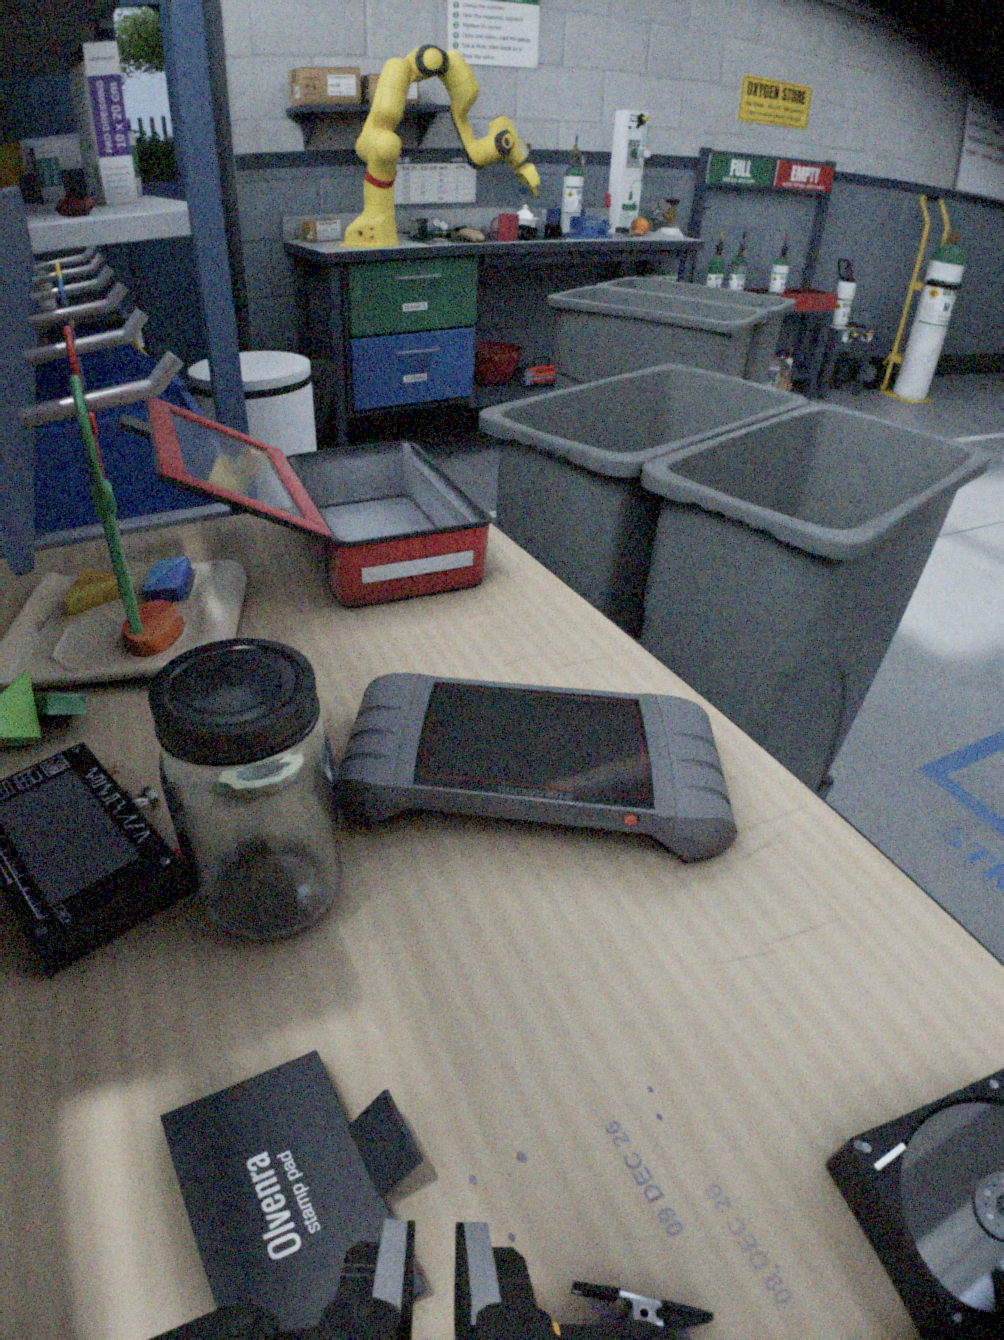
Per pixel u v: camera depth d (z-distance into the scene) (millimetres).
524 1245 276
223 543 769
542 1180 295
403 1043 346
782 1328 244
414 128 2863
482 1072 334
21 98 2430
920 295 4334
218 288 755
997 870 1454
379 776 433
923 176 3814
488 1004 361
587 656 595
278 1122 301
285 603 670
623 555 1024
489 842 443
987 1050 325
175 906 410
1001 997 347
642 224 3008
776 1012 351
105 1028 352
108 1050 343
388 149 2399
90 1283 264
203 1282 266
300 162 2798
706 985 365
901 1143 274
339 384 2853
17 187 513
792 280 3942
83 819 426
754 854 431
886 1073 322
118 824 423
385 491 836
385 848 440
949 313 3906
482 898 411
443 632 627
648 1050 339
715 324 1628
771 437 1042
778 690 890
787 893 408
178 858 400
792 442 1086
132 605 245
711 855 423
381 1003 362
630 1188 291
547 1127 313
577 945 386
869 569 839
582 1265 269
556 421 1158
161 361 216
